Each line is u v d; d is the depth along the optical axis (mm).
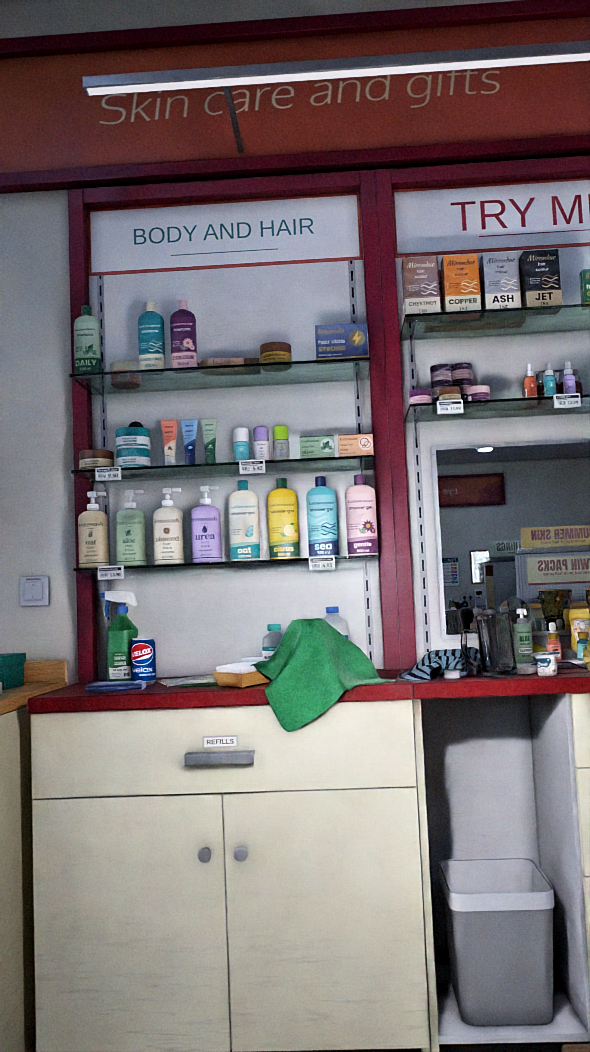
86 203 2487
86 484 2418
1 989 1892
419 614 2381
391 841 1937
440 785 2355
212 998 1929
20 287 2537
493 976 1949
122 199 2480
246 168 2481
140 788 1974
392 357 2404
